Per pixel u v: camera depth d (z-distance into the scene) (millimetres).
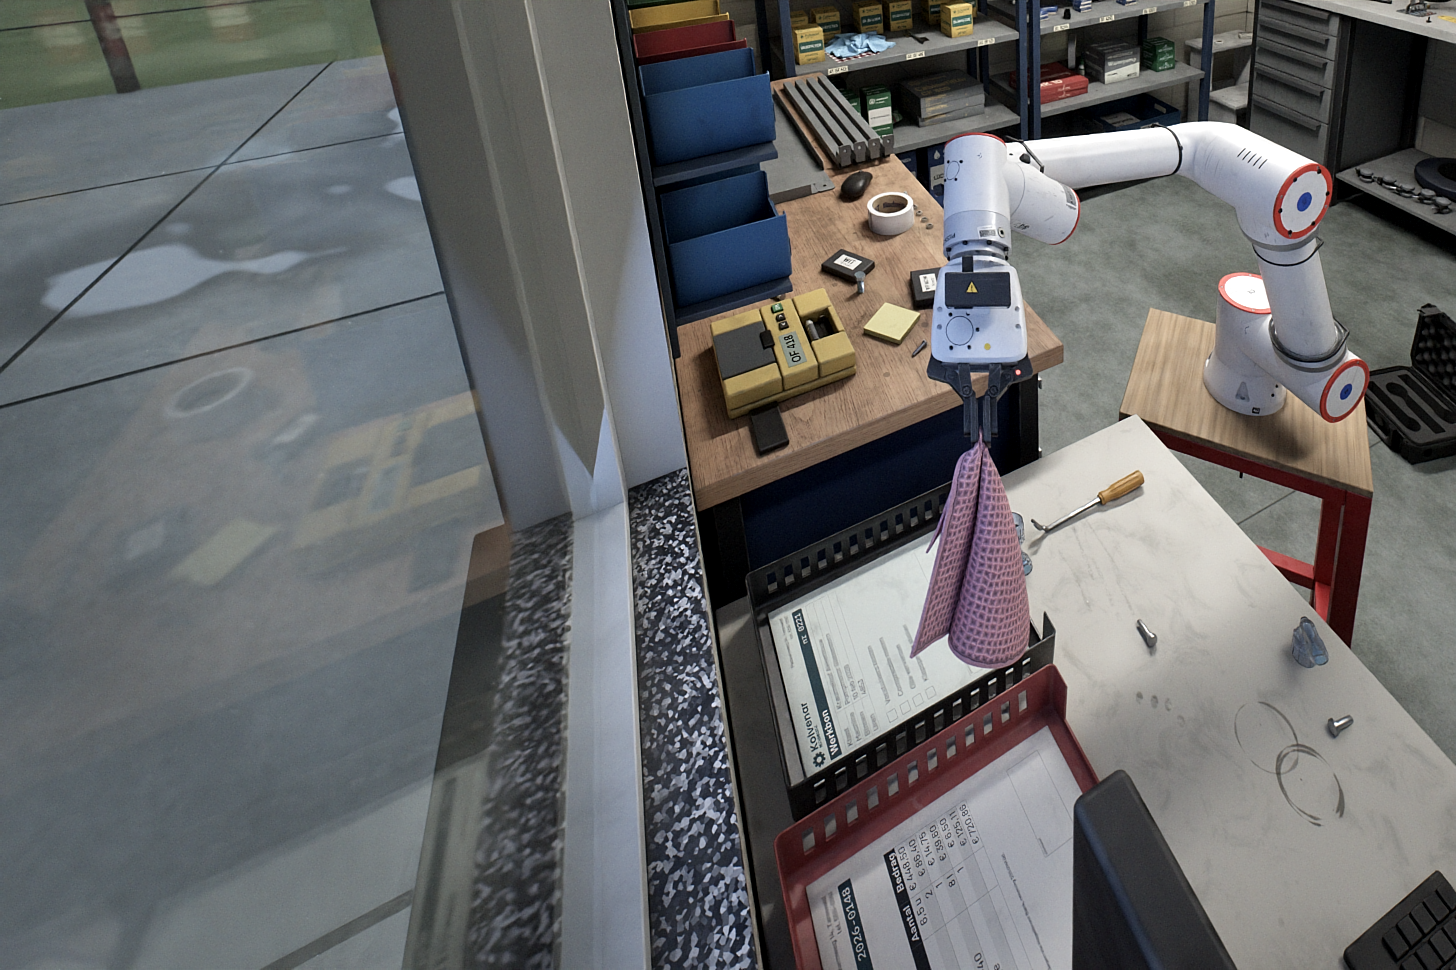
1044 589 1029
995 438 1337
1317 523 1861
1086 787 818
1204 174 1130
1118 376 2359
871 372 1224
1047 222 912
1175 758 843
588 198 803
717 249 994
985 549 700
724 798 613
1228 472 2010
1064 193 938
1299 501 1920
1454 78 3231
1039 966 693
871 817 797
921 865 762
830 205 1744
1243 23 4265
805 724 882
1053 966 693
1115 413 2218
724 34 1241
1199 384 1422
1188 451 1326
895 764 799
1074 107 3204
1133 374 1453
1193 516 1124
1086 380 2348
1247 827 785
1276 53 3379
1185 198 3379
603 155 799
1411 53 3330
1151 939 425
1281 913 724
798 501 1180
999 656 702
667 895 559
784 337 1245
